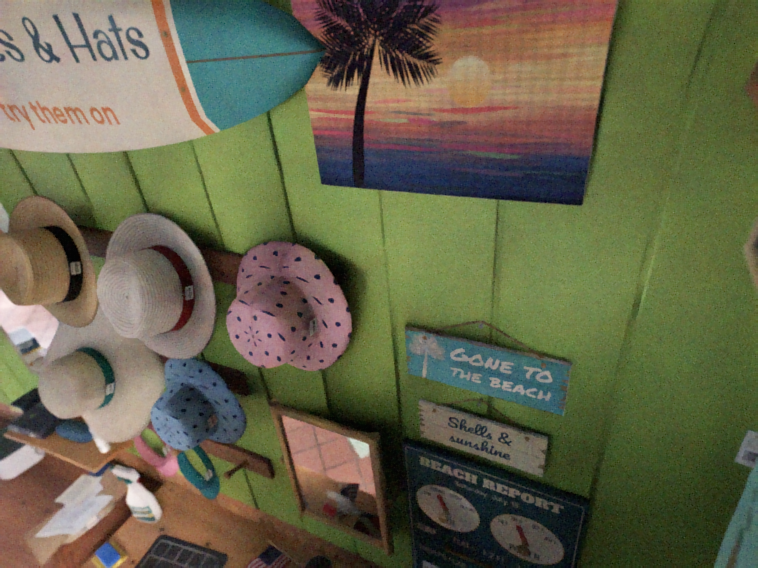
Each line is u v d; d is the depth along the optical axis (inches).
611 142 23.40
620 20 20.93
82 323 49.61
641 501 34.40
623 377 29.89
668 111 21.80
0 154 47.76
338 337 35.40
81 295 48.48
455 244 30.18
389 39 24.71
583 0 20.43
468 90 24.25
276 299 32.42
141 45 30.61
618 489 34.78
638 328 27.72
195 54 29.12
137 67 31.69
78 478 79.61
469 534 44.82
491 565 45.80
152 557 65.16
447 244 30.44
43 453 81.55
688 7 19.93
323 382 44.41
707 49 20.50
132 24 30.15
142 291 37.71
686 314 26.11
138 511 68.20
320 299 33.81
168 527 68.69
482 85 23.84
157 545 66.47
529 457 36.06
